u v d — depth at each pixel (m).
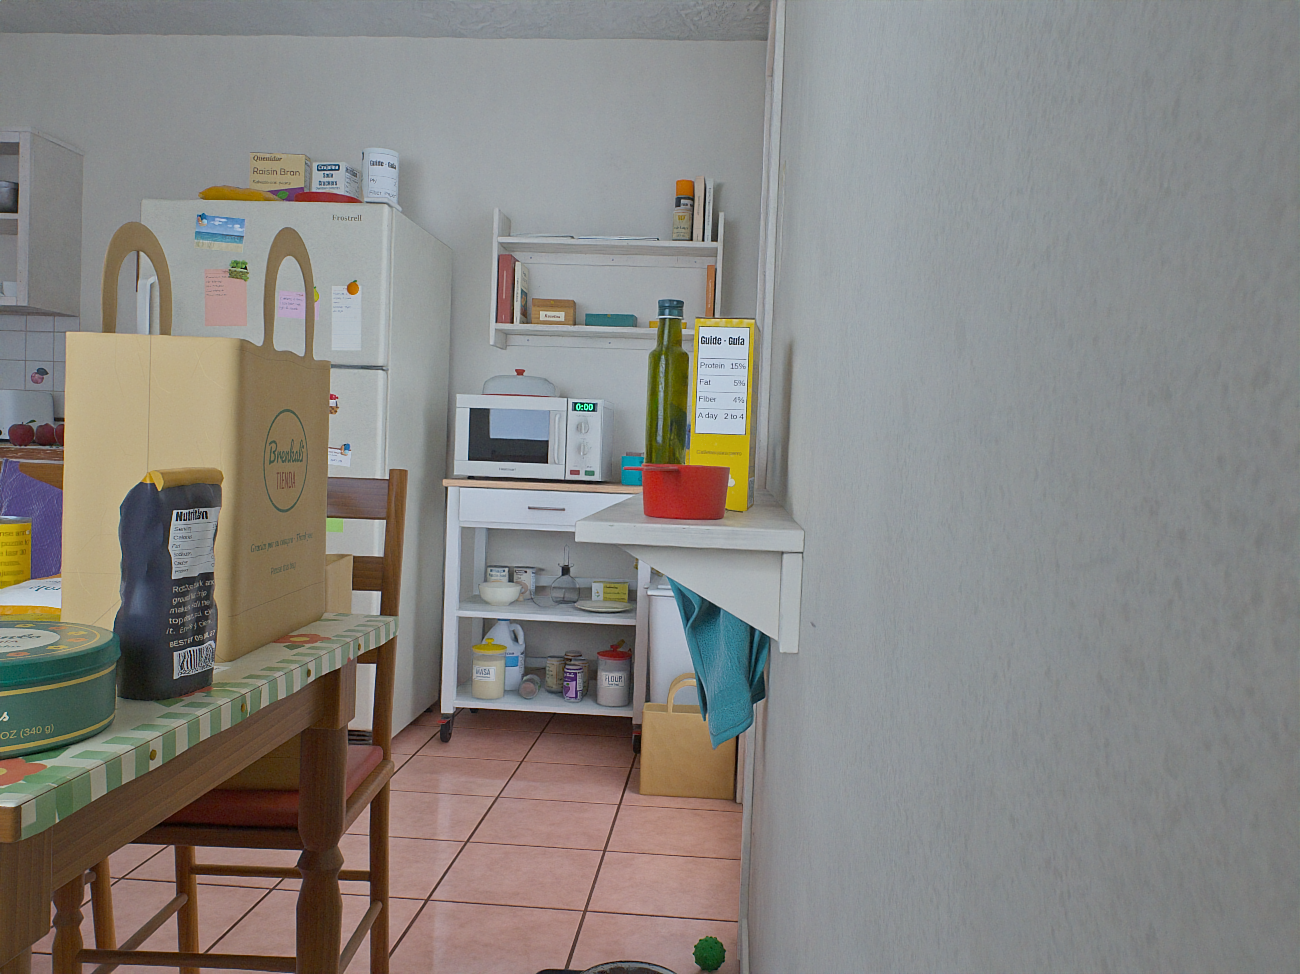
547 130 3.885
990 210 0.278
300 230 3.158
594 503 3.413
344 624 1.340
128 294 4.021
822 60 0.945
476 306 3.925
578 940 2.127
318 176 3.637
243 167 3.973
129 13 3.783
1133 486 0.171
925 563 0.350
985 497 0.271
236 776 1.553
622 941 2.130
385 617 1.403
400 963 2.006
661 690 3.167
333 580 1.608
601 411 3.453
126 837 0.897
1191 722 0.146
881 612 0.445
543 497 3.425
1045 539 0.218
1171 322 0.159
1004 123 0.267
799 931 0.805
